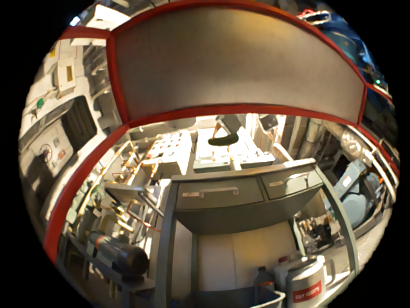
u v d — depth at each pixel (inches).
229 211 13.16
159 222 35.67
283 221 21.98
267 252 17.25
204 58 7.88
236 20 4.92
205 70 8.67
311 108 10.29
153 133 73.11
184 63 8.10
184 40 6.51
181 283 17.22
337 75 5.69
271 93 9.88
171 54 7.35
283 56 6.91
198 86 9.68
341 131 38.26
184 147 40.50
